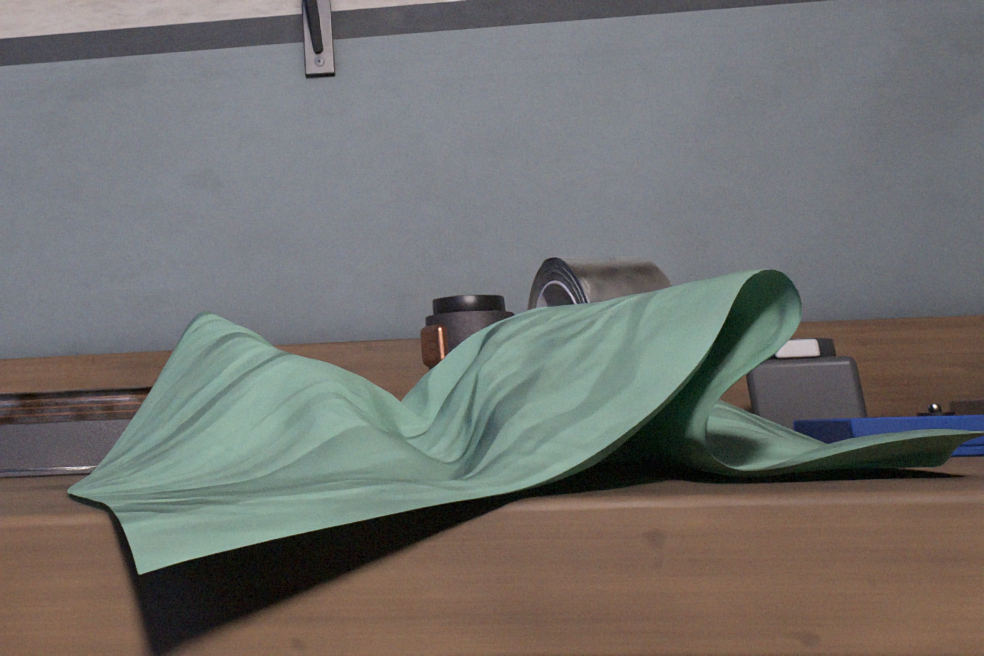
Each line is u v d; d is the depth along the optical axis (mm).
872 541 284
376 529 300
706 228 905
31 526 312
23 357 948
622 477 398
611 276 648
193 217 965
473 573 294
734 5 956
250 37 1007
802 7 948
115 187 982
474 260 922
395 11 996
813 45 937
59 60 1025
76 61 1023
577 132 942
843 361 708
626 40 960
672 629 284
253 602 299
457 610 292
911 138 905
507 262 918
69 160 995
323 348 898
